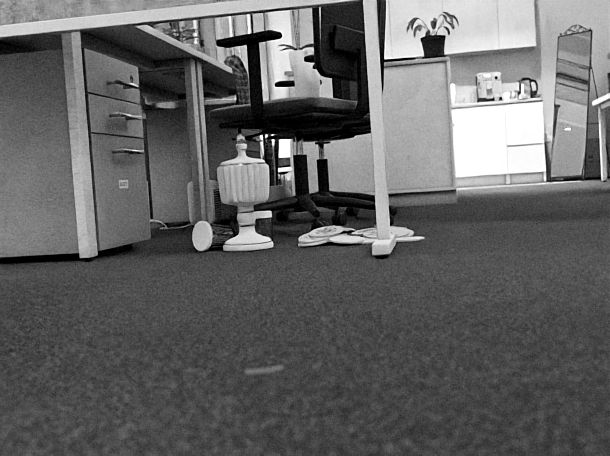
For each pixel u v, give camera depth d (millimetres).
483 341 865
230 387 740
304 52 4866
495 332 908
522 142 8776
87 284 1692
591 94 9221
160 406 691
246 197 2272
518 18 8997
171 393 732
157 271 1869
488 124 8830
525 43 9002
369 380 731
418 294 1236
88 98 2304
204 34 7402
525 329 914
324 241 2281
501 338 874
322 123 2830
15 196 2356
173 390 743
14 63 2330
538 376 705
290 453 548
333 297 1265
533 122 8745
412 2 9168
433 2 9132
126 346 973
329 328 1002
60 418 674
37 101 2327
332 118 2784
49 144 2329
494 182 8937
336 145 4819
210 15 1951
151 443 590
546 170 9301
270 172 5003
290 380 751
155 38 2858
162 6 1972
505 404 628
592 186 6294
